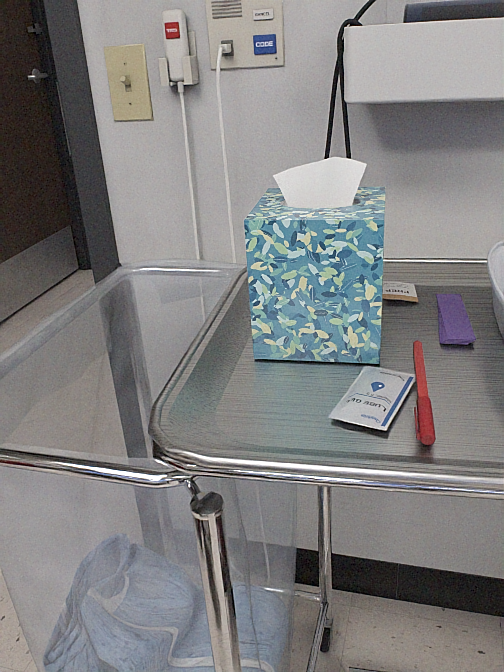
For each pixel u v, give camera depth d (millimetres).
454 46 713
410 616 1280
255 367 551
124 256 1135
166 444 425
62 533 1567
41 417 2067
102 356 2441
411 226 969
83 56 982
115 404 2112
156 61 962
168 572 1024
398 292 668
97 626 879
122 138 1034
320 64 900
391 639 1235
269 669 922
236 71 937
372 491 1219
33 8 2819
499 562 1213
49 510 1649
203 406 492
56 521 1609
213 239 1071
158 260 1119
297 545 1339
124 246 1126
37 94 2920
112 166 1062
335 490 1243
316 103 926
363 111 913
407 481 382
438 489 385
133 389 1251
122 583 1020
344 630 1261
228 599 504
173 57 927
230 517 1356
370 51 740
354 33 736
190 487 488
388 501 1220
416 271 710
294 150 966
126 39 960
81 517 1617
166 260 1115
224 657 531
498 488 371
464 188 922
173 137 1010
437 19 721
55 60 991
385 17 850
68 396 2180
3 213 2747
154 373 1236
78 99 1010
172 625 947
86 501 1672
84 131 1032
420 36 718
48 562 1481
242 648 956
